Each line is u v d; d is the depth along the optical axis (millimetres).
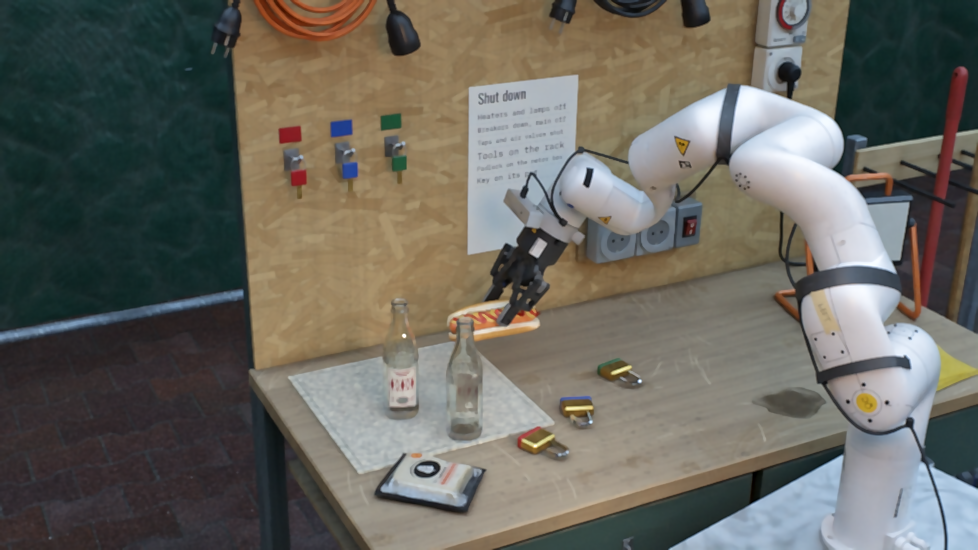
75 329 3681
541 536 1668
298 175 1885
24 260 3528
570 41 2066
